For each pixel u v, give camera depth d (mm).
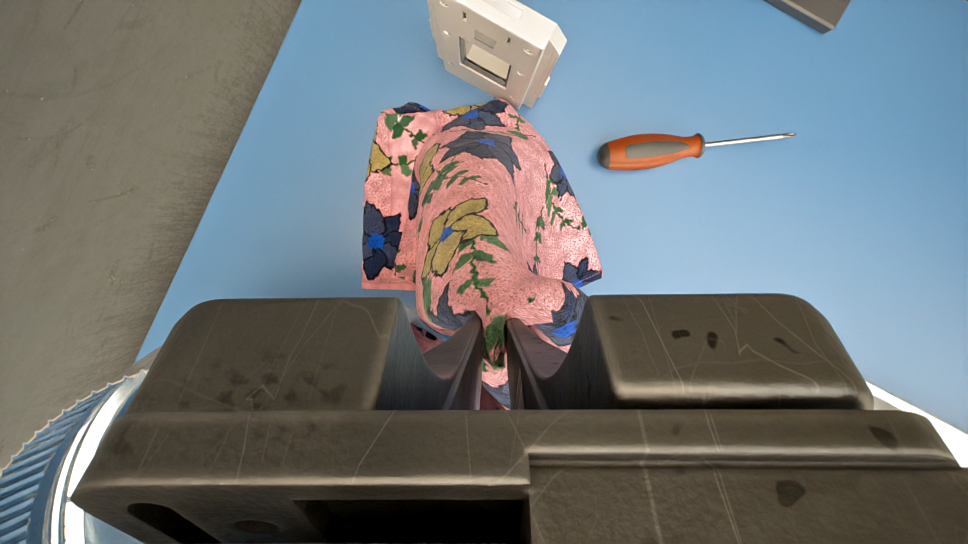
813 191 382
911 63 373
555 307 160
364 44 365
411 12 363
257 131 371
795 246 387
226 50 785
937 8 369
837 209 384
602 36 367
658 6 366
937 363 399
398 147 352
